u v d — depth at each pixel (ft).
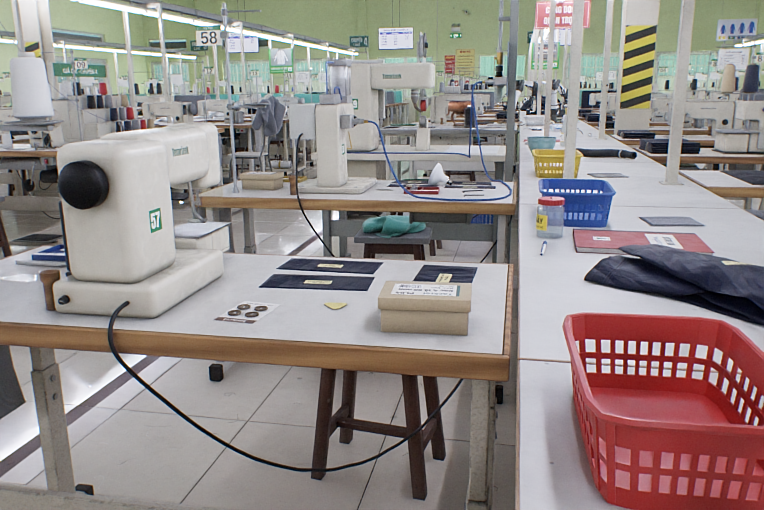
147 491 6.417
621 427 1.970
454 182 9.138
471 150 12.681
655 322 2.795
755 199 22.336
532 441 2.454
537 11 23.378
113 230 3.720
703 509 2.010
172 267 4.156
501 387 8.058
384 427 6.643
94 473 6.729
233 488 6.453
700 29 61.680
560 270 4.731
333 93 8.645
